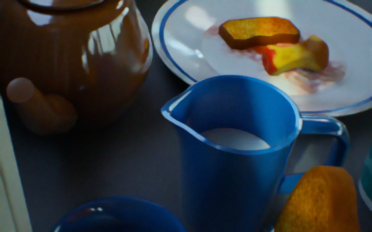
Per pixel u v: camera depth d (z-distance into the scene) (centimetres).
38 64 34.5
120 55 36.2
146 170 38.2
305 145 41.6
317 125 30.4
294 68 49.4
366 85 46.2
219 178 28.7
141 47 38.2
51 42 33.9
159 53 46.7
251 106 33.4
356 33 53.9
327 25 55.8
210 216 31.5
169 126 42.3
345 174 22.5
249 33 51.8
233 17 56.7
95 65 35.2
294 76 48.3
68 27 33.8
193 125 33.2
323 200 22.3
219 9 56.8
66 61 34.5
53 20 33.8
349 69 49.6
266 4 58.4
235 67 48.8
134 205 30.9
